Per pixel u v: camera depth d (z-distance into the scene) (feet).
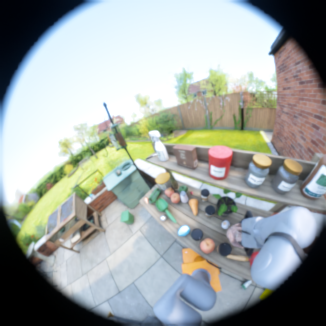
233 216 1.151
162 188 2.430
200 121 14.460
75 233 2.321
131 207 4.712
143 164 6.735
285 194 0.348
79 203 3.228
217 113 11.453
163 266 1.754
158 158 2.088
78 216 2.414
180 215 1.633
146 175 6.435
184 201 1.845
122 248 2.571
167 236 2.953
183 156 1.355
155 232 3.246
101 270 1.308
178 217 1.605
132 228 3.613
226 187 0.874
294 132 1.733
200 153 1.403
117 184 3.952
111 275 1.214
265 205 1.431
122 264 1.814
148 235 3.154
